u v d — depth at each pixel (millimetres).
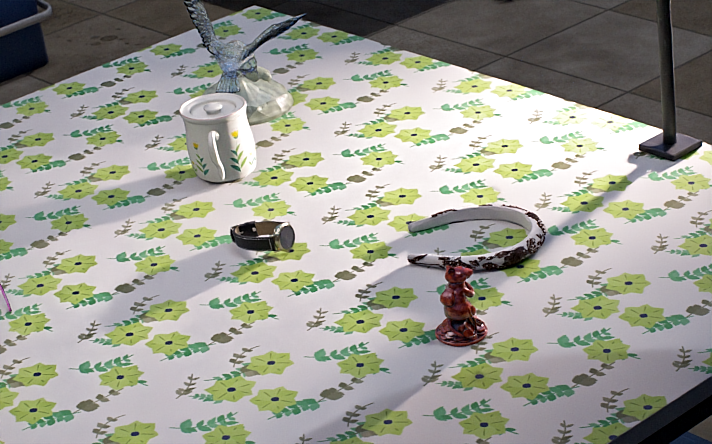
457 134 2447
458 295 1953
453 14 4836
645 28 4613
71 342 2064
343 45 2775
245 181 2389
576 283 2060
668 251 2102
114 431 1890
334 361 1969
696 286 2025
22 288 2192
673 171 2282
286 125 2533
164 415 1908
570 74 4401
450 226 2216
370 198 2306
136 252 2244
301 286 2123
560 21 4714
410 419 1853
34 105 2699
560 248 2137
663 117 2307
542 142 2397
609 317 1987
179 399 1933
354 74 2669
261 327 2050
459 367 1930
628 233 2151
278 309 2082
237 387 1942
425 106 2540
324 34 2824
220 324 2065
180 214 2324
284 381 1943
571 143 2385
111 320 2100
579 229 2173
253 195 2349
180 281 2166
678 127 4074
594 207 2219
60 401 1954
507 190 2285
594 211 2210
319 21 4895
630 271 2071
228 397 1927
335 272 2145
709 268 2057
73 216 2352
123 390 1961
